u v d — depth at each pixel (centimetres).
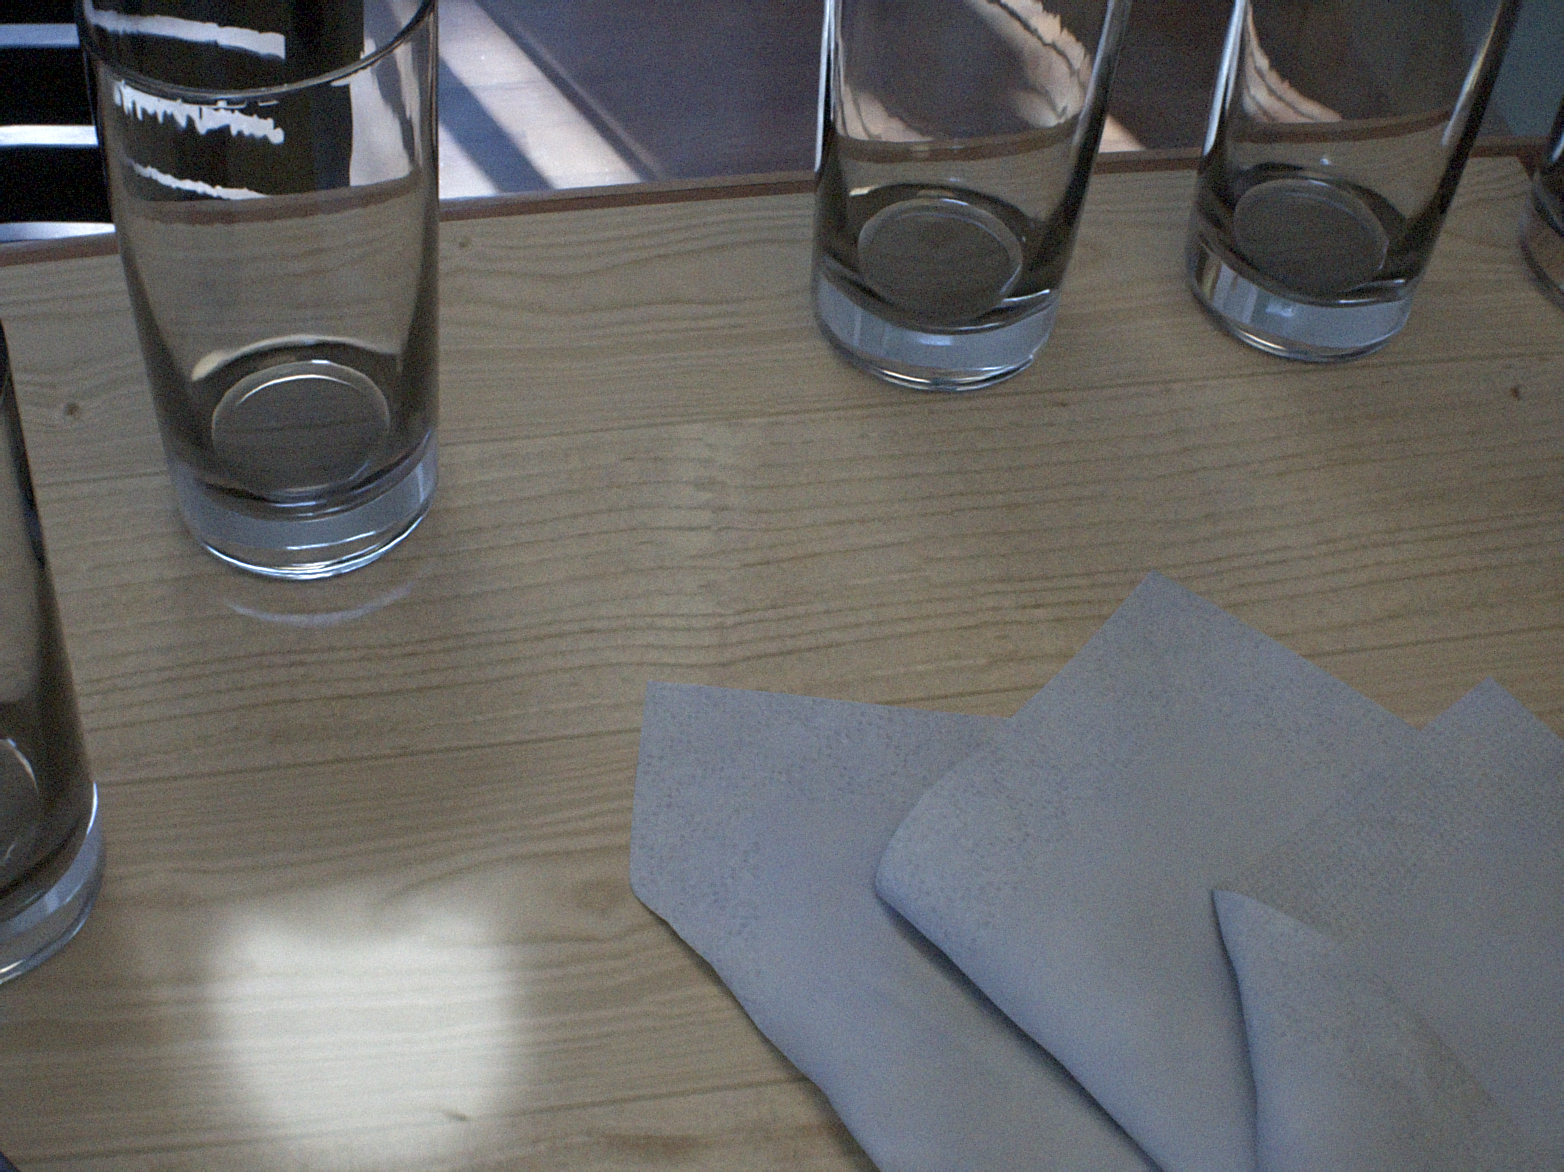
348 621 54.6
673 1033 48.4
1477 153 68.2
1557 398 61.5
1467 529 58.3
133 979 48.4
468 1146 46.5
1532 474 59.7
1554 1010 49.3
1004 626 55.5
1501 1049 48.7
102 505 56.4
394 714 53.0
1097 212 64.9
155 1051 47.4
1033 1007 47.6
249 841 50.7
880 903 50.2
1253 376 61.2
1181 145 209.5
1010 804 50.3
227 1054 47.4
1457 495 59.0
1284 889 50.8
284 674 53.5
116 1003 48.0
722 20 217.0
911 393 60.1
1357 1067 45.0
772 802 51.9
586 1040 48.2
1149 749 52.7
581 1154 46.6
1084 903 48.6
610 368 60.0
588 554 56.2
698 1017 48.7
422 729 52.8
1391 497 58.8
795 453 58.6
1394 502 58.7
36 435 57.7
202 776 51.7
